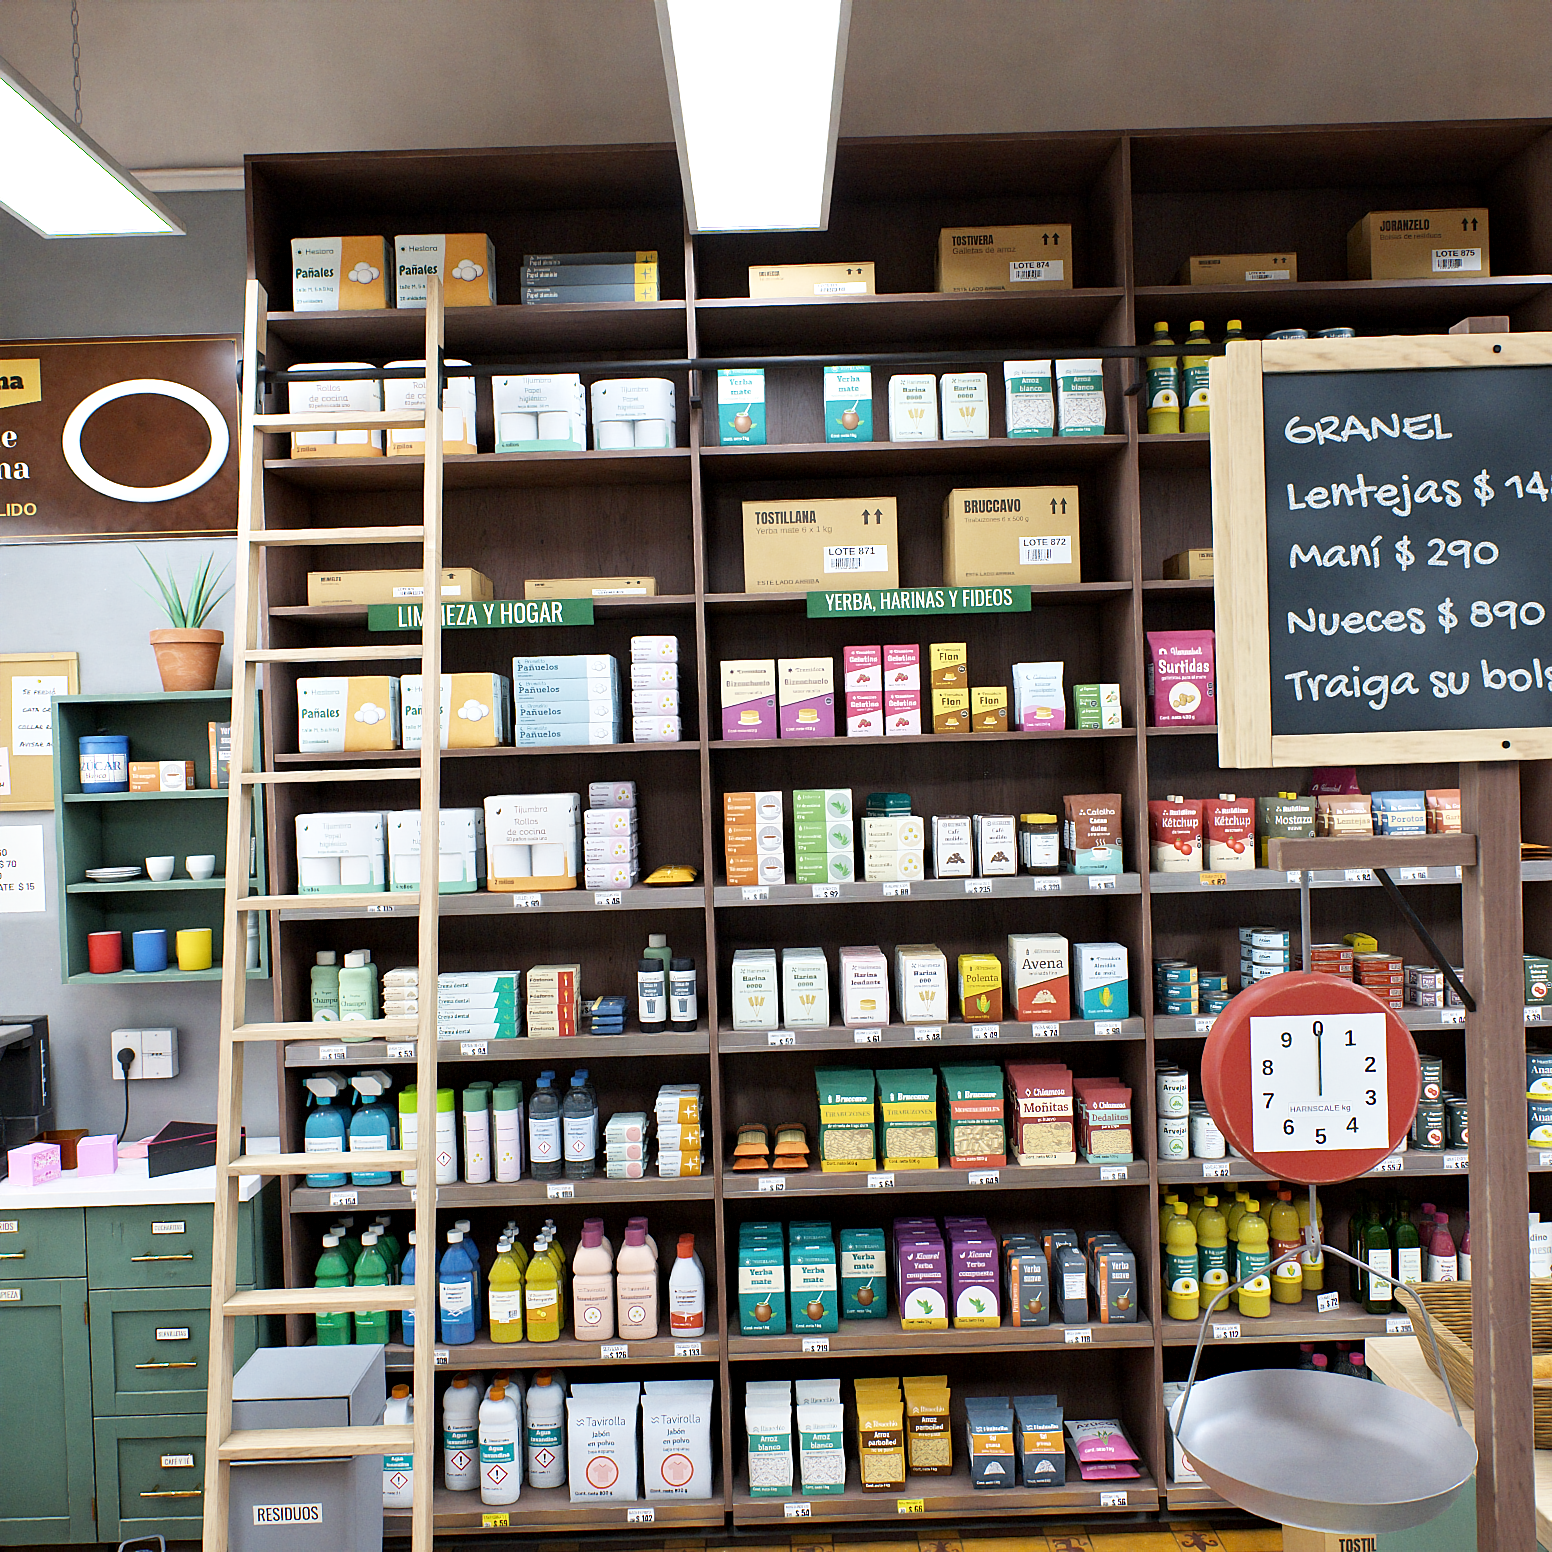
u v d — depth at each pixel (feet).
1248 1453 4.871
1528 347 4.517
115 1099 12.416
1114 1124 11.342
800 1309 11.345
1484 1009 4.597
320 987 11.499
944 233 11.368
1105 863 11.306
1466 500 4.546
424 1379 9.408
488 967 12.374
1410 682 4.554
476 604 11.172
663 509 12.323
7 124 8.891
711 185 10.185
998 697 11.275
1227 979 12.419
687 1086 11.704
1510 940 4.593
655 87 12.312
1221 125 12.349
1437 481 4.544
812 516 11.446
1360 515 4.544
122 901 12.344
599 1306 11.329
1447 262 11.485
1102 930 12.405
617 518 12.321
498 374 10.881
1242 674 4.527
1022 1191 12.435
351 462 11.163
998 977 11.314
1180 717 11.297
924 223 12.299
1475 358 4.516
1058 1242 11.858
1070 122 12.340
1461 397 4.541
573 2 12.296
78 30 12.271
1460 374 4.540
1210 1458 4.807
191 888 11.691
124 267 12.305
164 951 11.898
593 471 11.694
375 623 11.169
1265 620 4.525
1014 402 11.254
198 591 11.787
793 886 11.228
